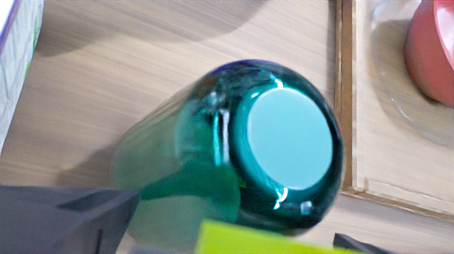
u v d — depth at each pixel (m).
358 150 0.239
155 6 0.217
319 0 0.291
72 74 0.184
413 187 0.278
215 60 0.228
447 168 0.305
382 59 0.301
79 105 0.181
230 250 0.053
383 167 0.267
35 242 0.065
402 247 0.264
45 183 0.165
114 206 0.105
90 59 0.190
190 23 0.226
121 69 0.197
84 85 0.185
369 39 0.300
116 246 0.120
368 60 0.292
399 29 0.325
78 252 0.081
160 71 0.208
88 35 0.193
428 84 0.287
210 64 0.225
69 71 0.183
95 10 0.198
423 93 0.317
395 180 0.270
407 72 0.313
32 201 0.090
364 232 0.250
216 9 0.239
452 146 0.317
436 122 0.315
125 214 0.127
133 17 0.208
